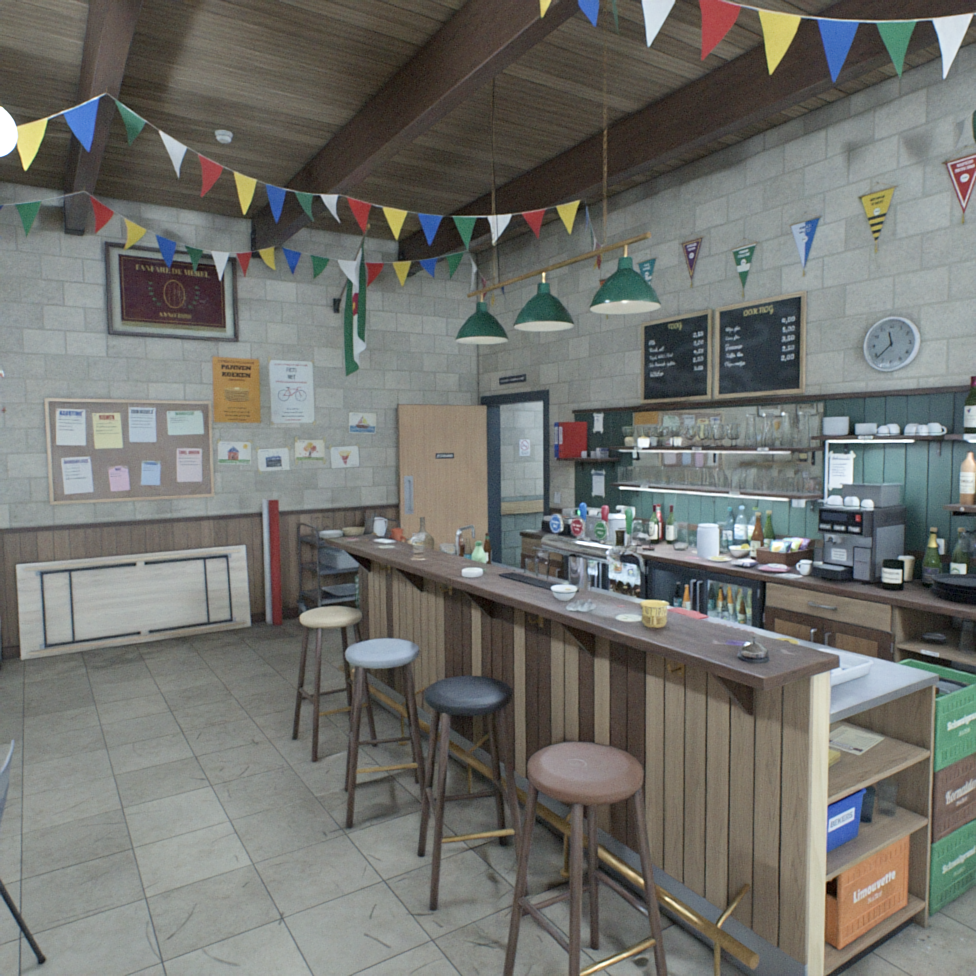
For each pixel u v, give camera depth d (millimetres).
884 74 4118
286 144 4997
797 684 2097
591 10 2303
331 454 7192
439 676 3971
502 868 2889
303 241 6936
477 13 3315
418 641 4172
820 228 4558
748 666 2008
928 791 2476
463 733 3780
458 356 7920
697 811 2440
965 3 2961
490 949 2431
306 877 2844
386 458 7522
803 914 2115
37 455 5856
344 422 7252
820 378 4604
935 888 2574
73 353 5954
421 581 4084
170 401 6352
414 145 5036
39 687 5099
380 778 3670
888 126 4175
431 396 7767
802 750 2093
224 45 3740
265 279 6762
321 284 7053
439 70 3630
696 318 5414
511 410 8340
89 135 3496
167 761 3892
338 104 4413
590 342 6451
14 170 5415
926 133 4005
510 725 3392
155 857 2992
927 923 2514
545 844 3057
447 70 3564
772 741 2176
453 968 2345
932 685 2449
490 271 7764
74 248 5920
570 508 6499
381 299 7399
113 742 4147
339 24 3564
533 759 2179
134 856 3004
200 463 6520
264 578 6891
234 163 5328
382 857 2974
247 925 2565
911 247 4099
